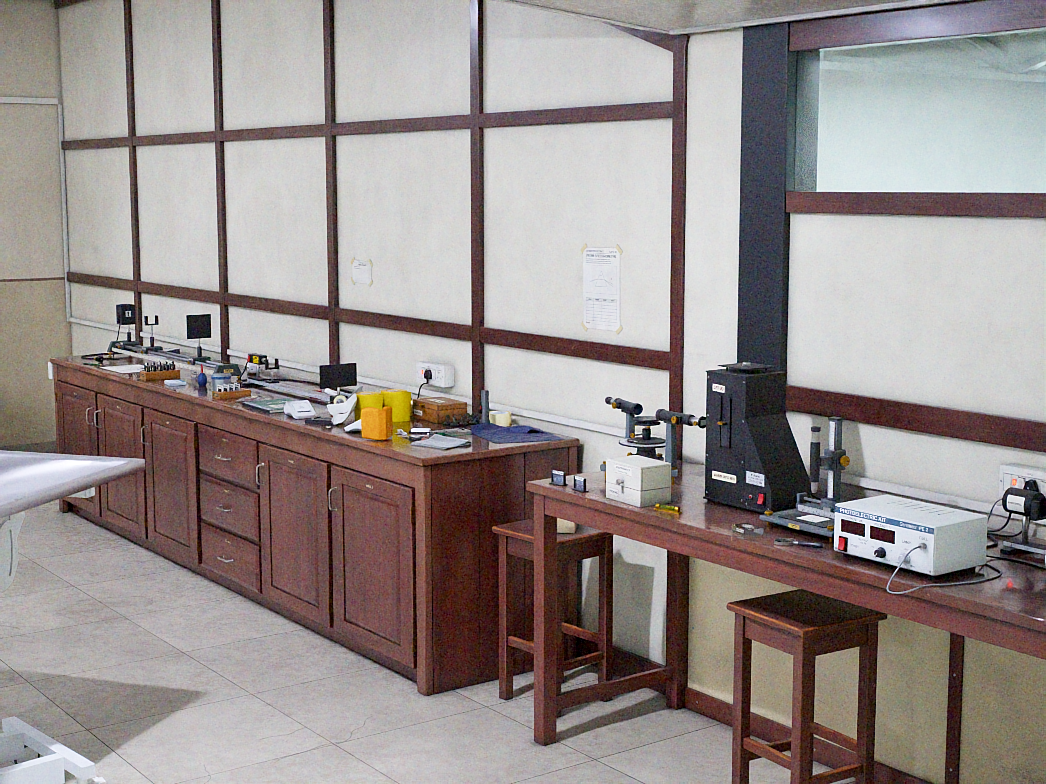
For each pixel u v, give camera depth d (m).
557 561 5.062
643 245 5.296
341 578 5.766
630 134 5.305
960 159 9.211
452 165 6.226
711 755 4.800
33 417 9.971
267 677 5.563
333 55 6.936
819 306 4.652
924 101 8.960
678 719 5.122
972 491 4.242
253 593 6.563
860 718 4.243
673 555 5.157
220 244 8.027
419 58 6.363
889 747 4.510
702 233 5.031
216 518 6.655
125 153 9.055
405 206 6.547
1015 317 4.082
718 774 4.646
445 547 5.332
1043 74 7.147
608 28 5.356
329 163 7.006
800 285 4.709
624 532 4.458
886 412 4.442
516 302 5.939
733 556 4.088
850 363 4.569
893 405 4.419
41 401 9.991
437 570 5.322
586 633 5.340
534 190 5.785
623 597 5.544
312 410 6.131
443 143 6.267
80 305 9.881
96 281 9.551
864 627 4.189
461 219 6.204
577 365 5.655
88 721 5.110
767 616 4.157
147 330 8.997
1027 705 4.100
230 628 6.175
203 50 8.064
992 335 4.146
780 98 4.676
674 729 5.028
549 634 4.842
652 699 5.320
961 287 4.217
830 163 8.547
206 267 8.252
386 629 5.517
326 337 7.215
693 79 5.007
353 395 5.975
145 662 5.738
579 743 4.904
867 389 4.523
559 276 5.701
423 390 6.517
